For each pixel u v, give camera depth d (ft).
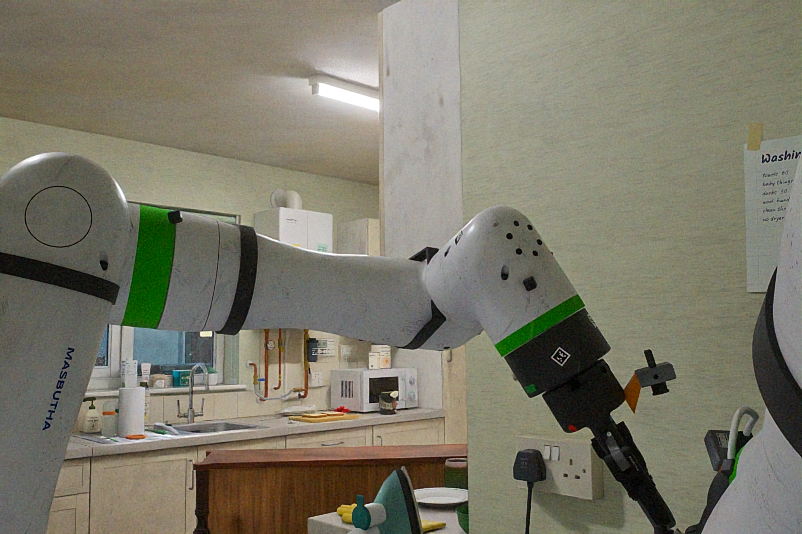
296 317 2.556
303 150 13.750
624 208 3.794
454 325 2.674
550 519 3.996
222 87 10.293
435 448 9.405
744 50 3.391
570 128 4.068
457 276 2.517
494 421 4.323
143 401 11.461
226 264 2.373
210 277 2.341
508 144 4.382
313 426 12.724
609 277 3.832
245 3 7.740
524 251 2.429
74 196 1.656
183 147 13.423
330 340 15.490
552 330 2.370
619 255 3.798
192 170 13.689
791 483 0.816
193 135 12.656
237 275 2.389
